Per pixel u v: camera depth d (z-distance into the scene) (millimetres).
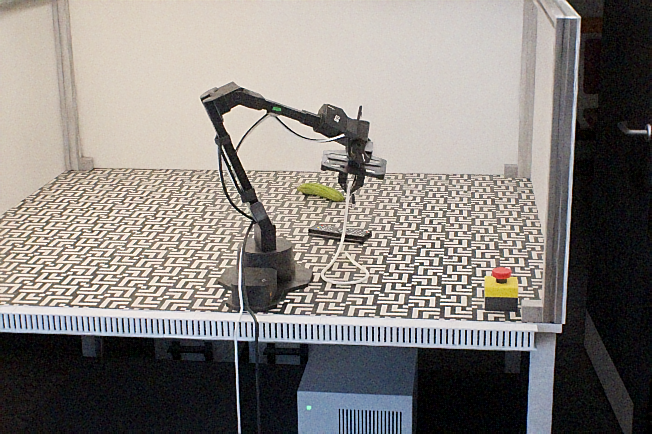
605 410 3718
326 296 2353
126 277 2490
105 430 3129
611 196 3708
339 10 3262
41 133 3269
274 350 3895
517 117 3286
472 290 2375
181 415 3213
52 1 3324
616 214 3630
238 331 2246
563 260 2146
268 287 2273
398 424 2825
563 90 2060
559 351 4199
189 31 3338
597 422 3635
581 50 6555
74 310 2303
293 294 2368
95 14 3360
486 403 3259
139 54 3378
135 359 3607
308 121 2362
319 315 2248
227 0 3296
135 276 2495
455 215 2929
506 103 3278
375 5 3244
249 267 2378
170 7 3324
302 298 2344
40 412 3245
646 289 3262
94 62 3404
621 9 3554
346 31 3277
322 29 3284
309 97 3349
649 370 3337
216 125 2316
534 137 3167
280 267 2400
